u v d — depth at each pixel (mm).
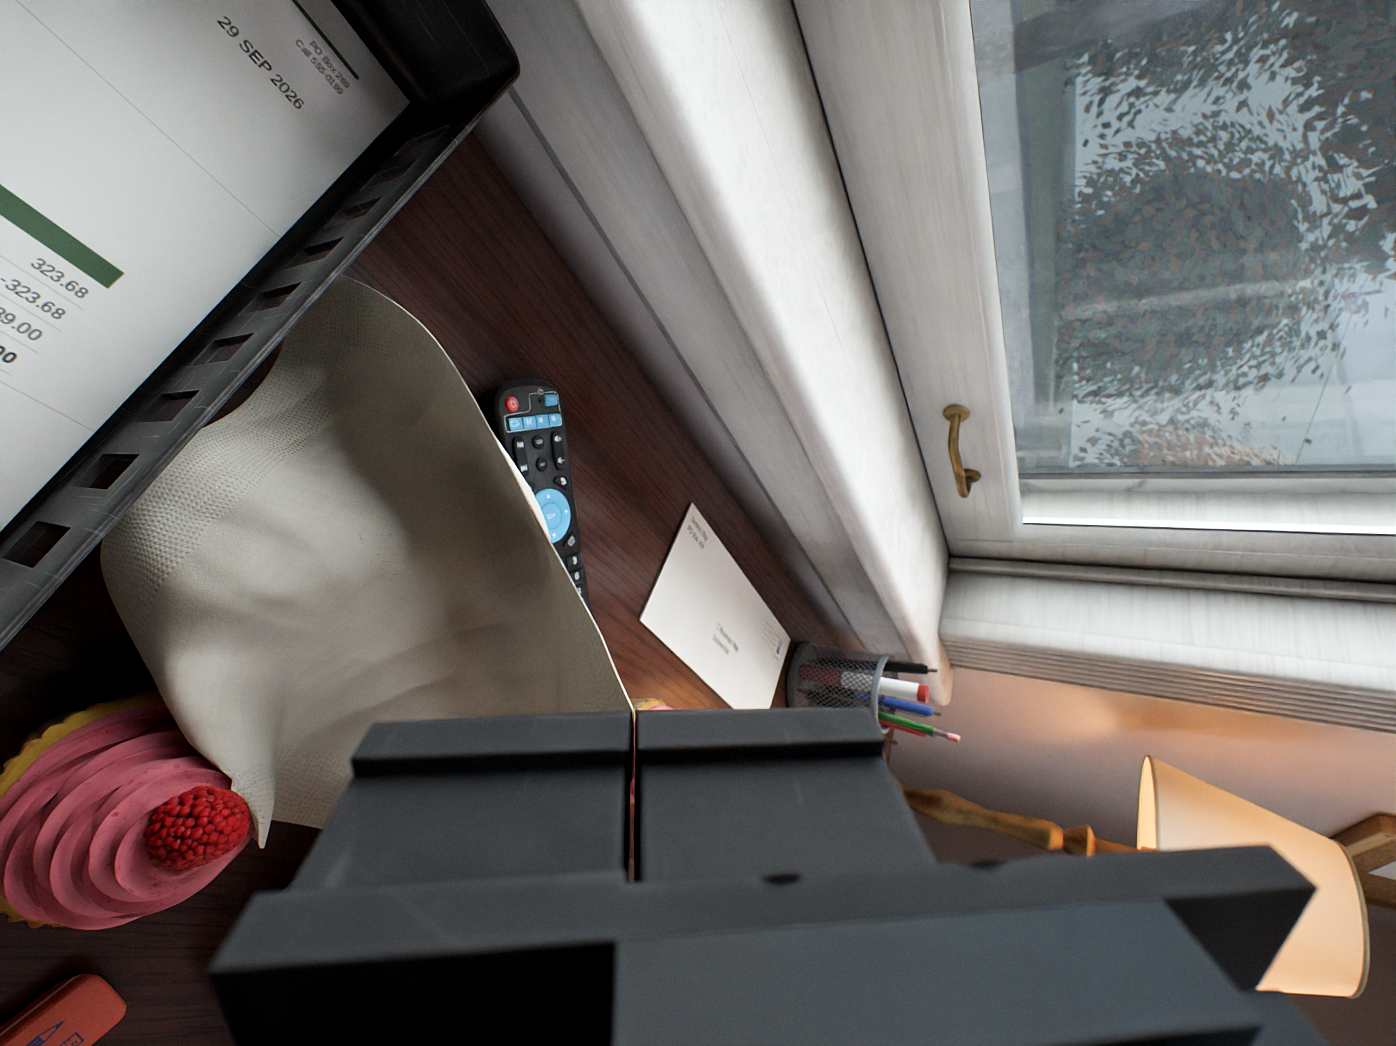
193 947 215
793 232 322
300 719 221
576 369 365
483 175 305
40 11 172
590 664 169
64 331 178
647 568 431
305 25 229
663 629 446
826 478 411
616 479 399
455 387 212
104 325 185
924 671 600
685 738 59
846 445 403
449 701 264
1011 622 654
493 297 313
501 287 317
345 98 241
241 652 175
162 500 172
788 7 307
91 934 193
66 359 178
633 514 415
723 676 523
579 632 172
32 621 179
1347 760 668
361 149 247
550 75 281
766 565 592
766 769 59
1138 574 614
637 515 419
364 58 247
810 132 336
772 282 303
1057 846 737
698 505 484
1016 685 789
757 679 579
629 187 318
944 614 691
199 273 204
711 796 55
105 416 186
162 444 161
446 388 221
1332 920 566
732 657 536
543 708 248
